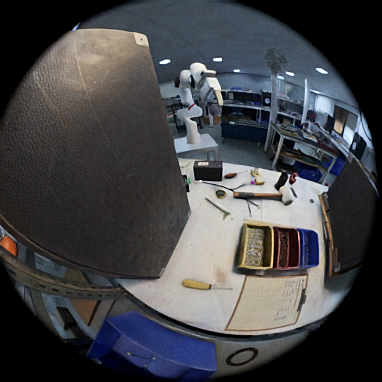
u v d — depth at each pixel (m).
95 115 0.080
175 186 0.297
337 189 0.150
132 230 0.174
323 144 0.695
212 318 0.176
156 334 0.108
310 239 0.216
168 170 0.251
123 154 0.135
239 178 0.565
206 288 0.248
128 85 0.099
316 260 0.131
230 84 3.059
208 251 0.355
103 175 0.113
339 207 0.125
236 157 2.012
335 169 0.934
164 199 0.258
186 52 1.028
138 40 0.054
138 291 0.273
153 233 0.237
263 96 2.466
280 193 0.412
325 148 0.649
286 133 1.017
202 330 0.251
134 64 0.085
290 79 1.212
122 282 0.298
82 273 0.279
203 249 0.364
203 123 3.992
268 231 0.307
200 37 0.502
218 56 1.195
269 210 0.398
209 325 0.156
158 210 0.242
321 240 0.189
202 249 0.365
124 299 0.232
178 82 0.655
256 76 2.221
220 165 0.522
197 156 2.257
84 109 0.065
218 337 0.108
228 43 0.574
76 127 0.066
